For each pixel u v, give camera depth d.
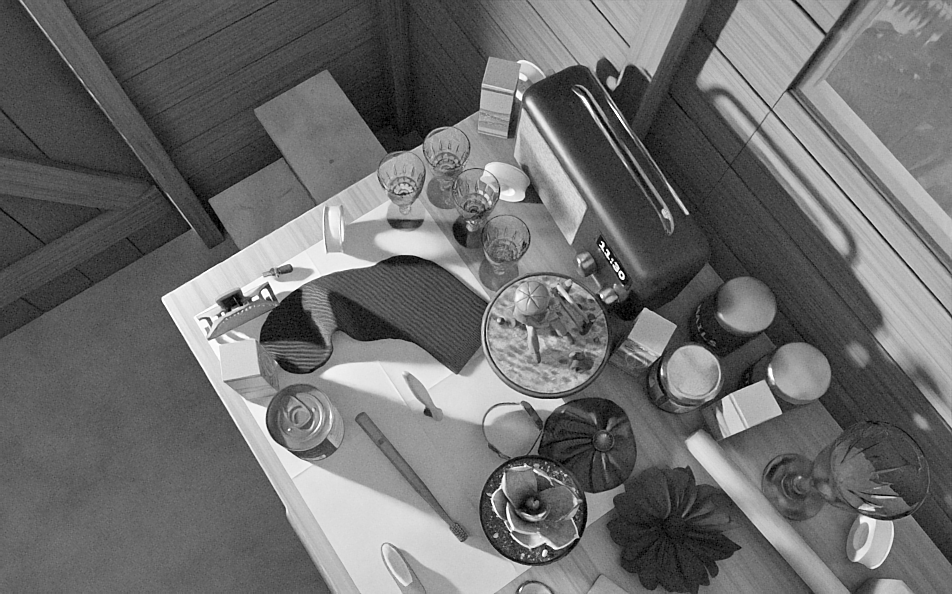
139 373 1.806
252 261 0.962
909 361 0.830
